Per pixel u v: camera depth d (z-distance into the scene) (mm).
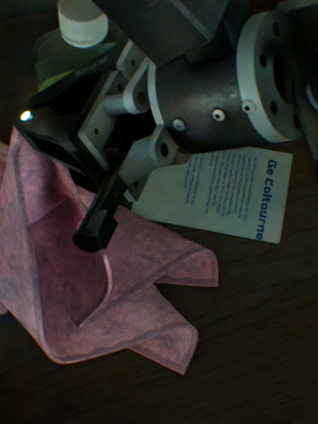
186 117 387
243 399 558
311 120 383
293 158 655
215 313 589
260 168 649
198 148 402
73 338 573
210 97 376
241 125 377
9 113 672
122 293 583
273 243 617
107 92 407
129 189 414
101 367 568
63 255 596
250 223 624
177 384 563
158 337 577
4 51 703
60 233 604
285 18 388
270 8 732
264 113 367
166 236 599
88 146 397
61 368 567
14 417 550
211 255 598
